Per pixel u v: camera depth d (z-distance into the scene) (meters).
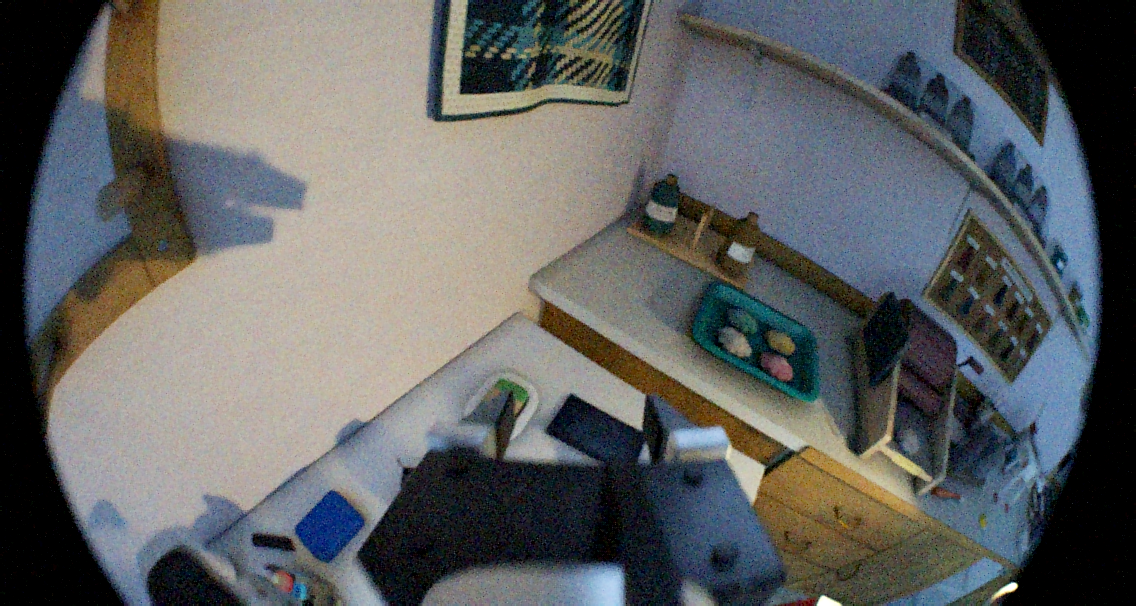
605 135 0.659
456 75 0.293
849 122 0.613
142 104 0.062
